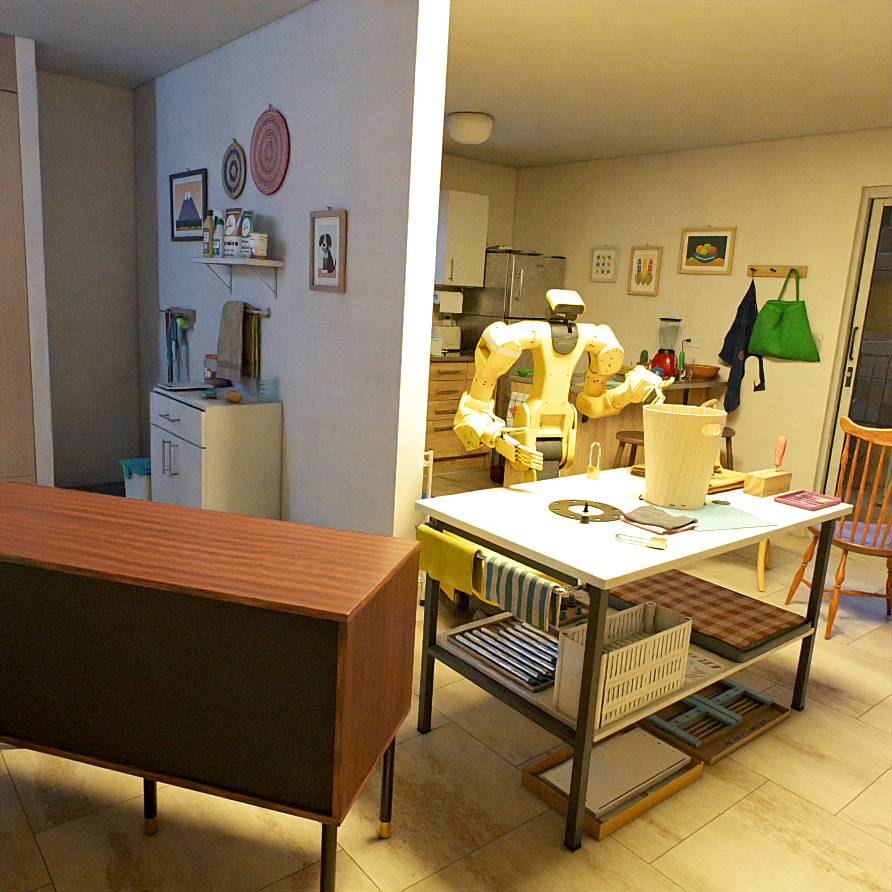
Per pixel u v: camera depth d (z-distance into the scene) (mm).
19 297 3751
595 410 3037
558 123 4643
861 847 2041
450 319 6249
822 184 4512
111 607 1568
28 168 3668
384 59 2566
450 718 2533
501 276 5813
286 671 1484
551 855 1942
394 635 1724
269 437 3325
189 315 4018
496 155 5865
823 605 3708
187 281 4047
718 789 2249
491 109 4392
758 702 2753
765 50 3097
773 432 4870
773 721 2591
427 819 2045
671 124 4486
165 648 1550
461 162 6021
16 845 1865
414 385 2686
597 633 1837
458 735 2439
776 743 2505
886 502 3176
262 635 1484
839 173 4434
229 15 3077
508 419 4452
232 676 1520
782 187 4697
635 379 2761
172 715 1577
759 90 3672
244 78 3356
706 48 3117
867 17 2687
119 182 4486
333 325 2955
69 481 4634
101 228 4473
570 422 2945
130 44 3559
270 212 3273
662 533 2114
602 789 2128
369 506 2864
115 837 1911
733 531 2191
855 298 4494
